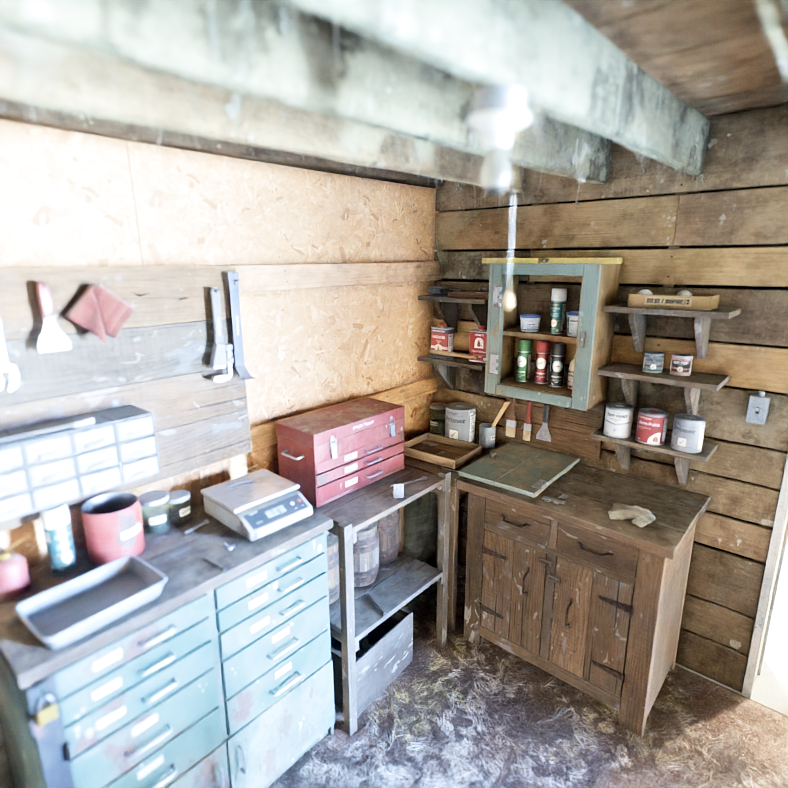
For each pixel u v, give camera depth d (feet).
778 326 6.364
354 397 8.439
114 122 5.045
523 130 5.450
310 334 7.528
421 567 8.018
